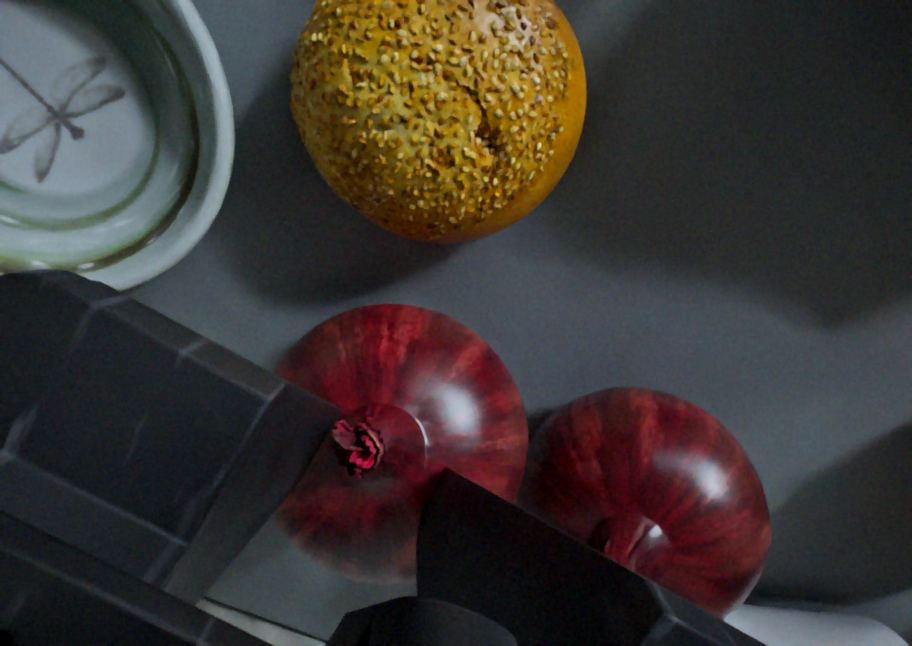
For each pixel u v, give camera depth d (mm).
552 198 178
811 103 173
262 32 149
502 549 92
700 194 182
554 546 81
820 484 249
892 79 172
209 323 185
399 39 122
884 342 217
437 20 122
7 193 152
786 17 161
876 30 165
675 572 156
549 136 138
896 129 179
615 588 67
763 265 196
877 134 179
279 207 170
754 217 188
